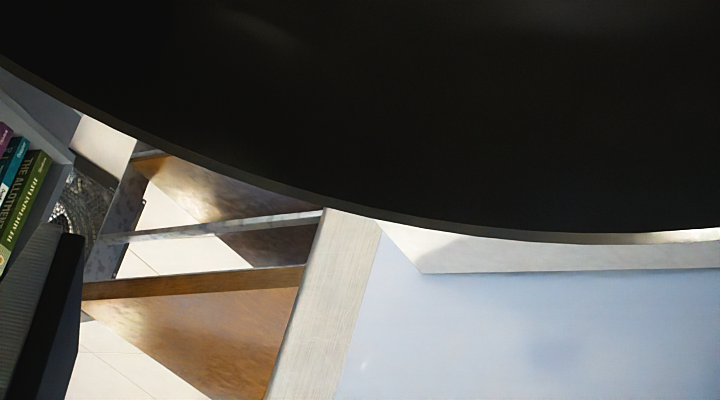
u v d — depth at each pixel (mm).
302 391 656
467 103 379
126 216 2200
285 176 370
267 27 385
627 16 367
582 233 348
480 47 382
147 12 374
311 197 370
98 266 2137
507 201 361
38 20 356
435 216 364
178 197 2280
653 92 358
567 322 543
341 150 375
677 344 511
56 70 356
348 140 377
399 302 596
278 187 370
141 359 3603
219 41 381
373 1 388
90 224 2635
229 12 383
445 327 574
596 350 528
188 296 1929
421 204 366
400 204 367
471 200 364
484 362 553
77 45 361
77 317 108
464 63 383
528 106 373
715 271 521
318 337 671
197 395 3751
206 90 375
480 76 380
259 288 1837
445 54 384
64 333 101
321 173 372
